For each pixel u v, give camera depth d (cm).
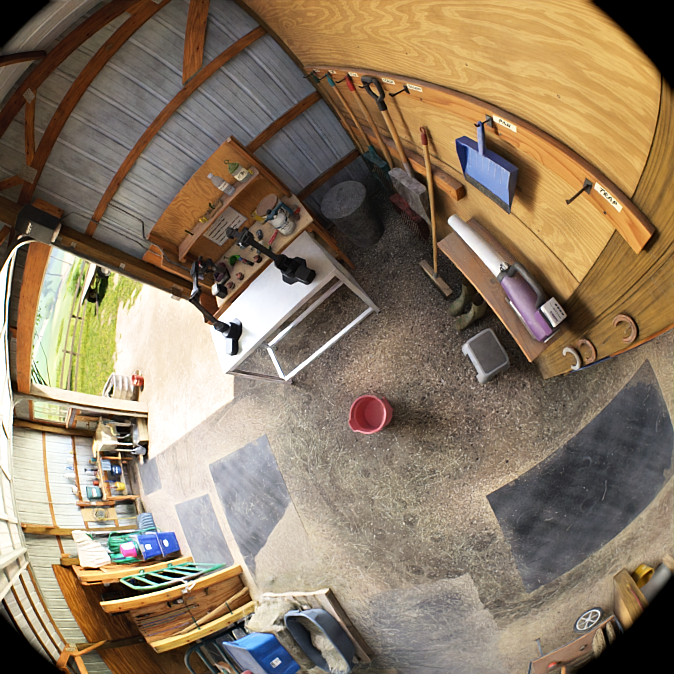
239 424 292.6
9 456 146.2
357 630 147.6
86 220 155.4
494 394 168.3
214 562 261.4
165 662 135.9
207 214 195.9
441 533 155.7
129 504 400.4
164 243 195.4
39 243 125.7
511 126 43.5
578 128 25.3
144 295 578.0
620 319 44.4
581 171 31.9
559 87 20.9
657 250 20.7
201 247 224.0
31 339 180.2
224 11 72.6
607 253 40.9
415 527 168.1
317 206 263.2
